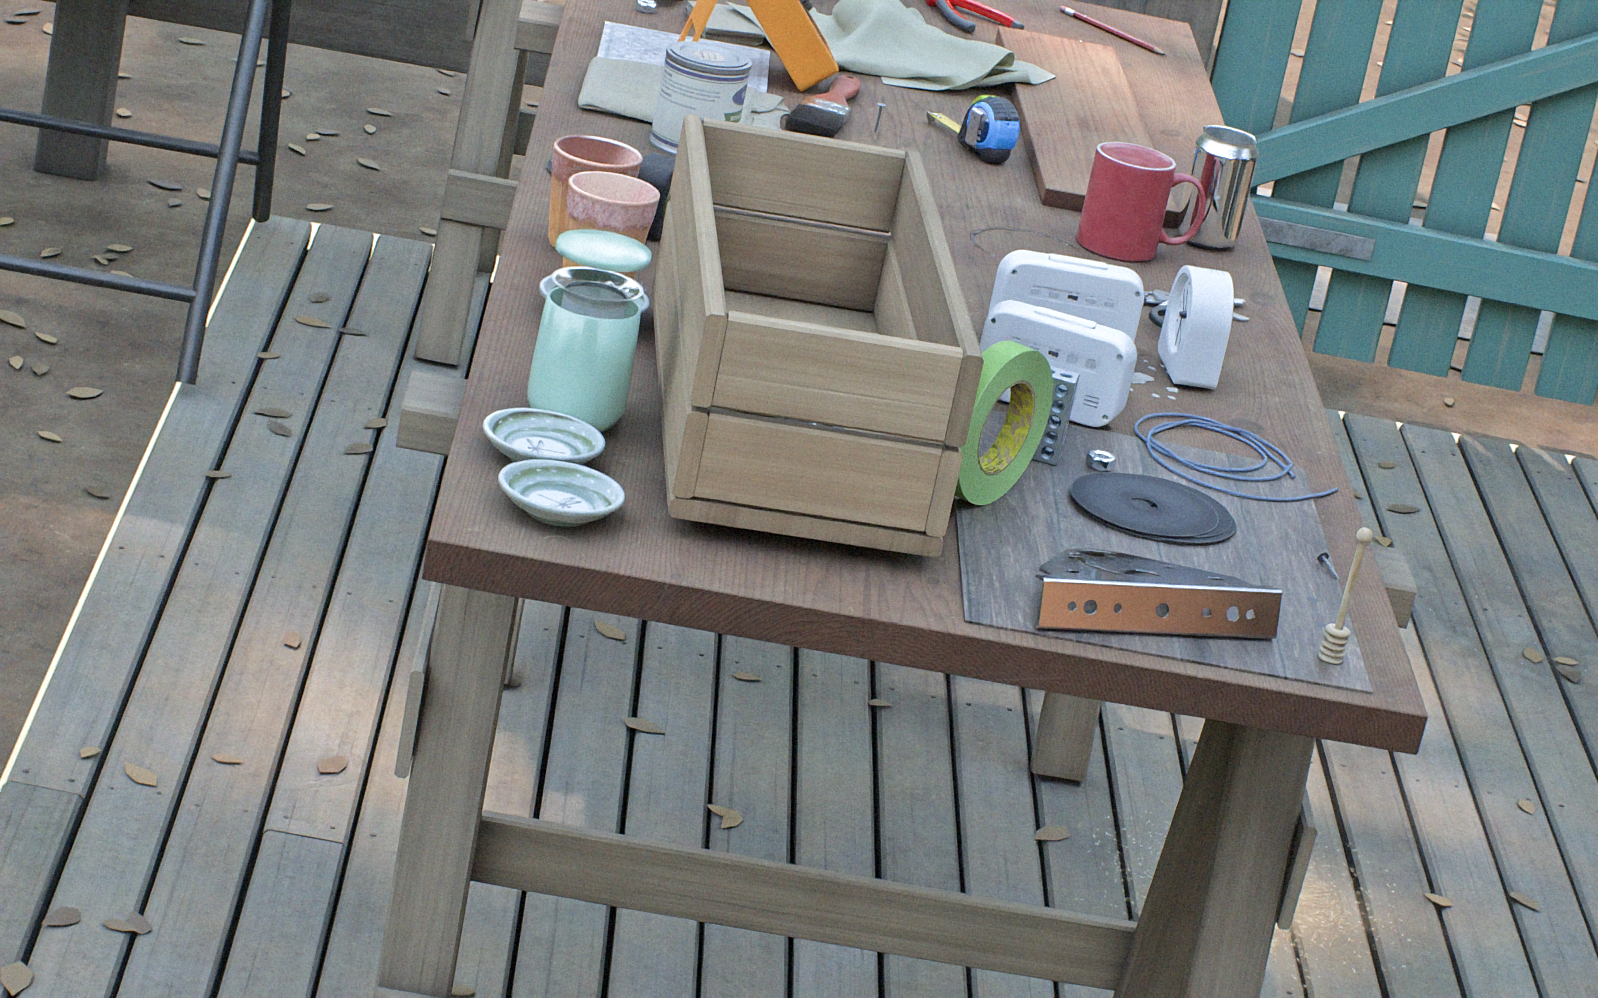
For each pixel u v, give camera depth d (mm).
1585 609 5245
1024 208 3779
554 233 3381
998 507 3008
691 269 2936
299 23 5675
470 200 5170
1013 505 3018
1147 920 3424
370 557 4584
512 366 3095
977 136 3898
